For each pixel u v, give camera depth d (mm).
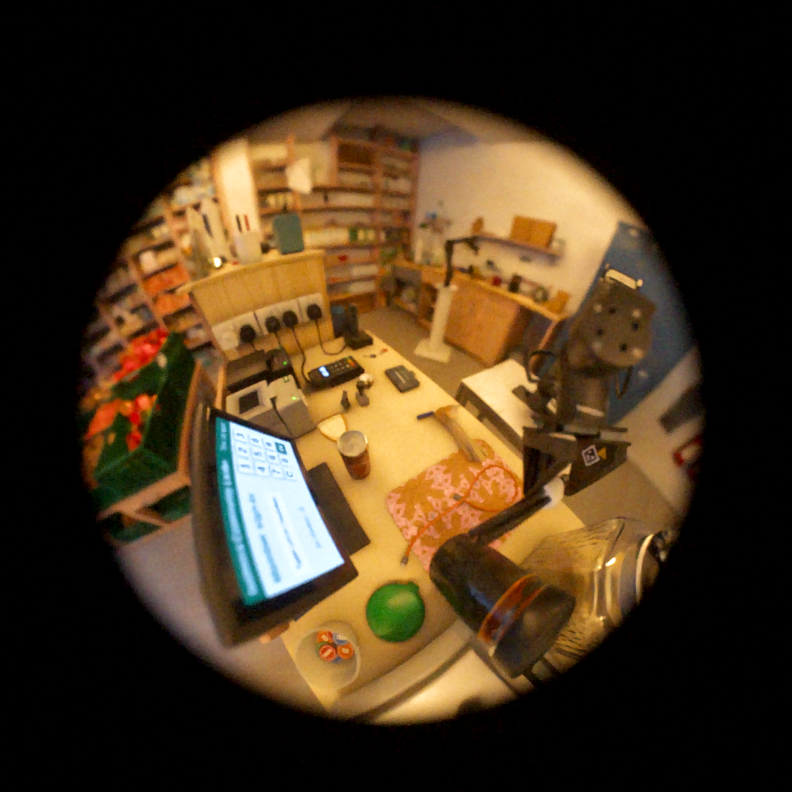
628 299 83
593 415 147
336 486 369
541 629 89
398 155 1546
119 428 581
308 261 514
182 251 1132
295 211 1615
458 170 1403
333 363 591
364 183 1641
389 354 709
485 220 1596
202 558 90
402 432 478
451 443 460
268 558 133
